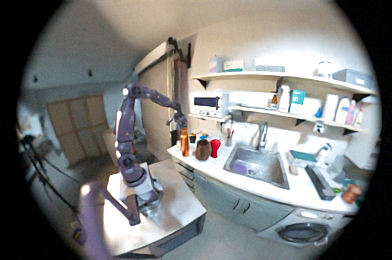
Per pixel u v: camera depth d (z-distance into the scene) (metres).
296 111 0.537
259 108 0.670
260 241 0.412
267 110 0.623
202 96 0.869
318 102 0.443
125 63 1.714
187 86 1.298
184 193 0.447
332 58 0.247
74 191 0.571
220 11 0.579
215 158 0.766
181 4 0.493
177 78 1.378
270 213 0.395
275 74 0.498
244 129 0.959
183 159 0.751
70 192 0.511
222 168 0.642
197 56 1.068
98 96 1.373
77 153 1.035
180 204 0.377
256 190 0.418
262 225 0.445
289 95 0.609
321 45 0.275
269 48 0.587
